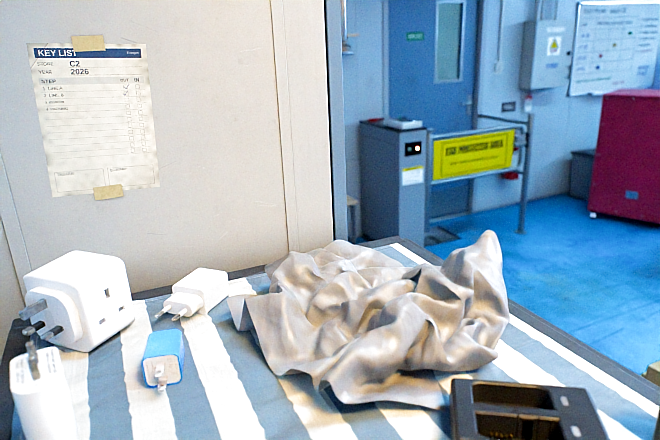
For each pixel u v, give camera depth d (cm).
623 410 35.3
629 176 418.5
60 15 47.2
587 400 32.8
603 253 376.7
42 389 30.7
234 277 58.1
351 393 35.8
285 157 60.5
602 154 428.3
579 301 312.5
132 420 36.4
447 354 37.3
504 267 361.6
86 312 42.7
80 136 50.8
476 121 444.6
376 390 37.3
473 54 427.1
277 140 59.6
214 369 41.7
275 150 59.8
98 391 39.7
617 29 479.6
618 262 361.3
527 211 470.3
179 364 39.5
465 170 379.4
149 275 57.9
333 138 62.7
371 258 57.0
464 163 377.1
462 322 41.8
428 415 35.6
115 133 52.1
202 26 52.6
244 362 42.4
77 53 48.6
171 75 52.7
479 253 43.6
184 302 48.1
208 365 42.2
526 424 32.8
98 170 52.4
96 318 43.7
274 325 43.0
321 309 44.9
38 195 50.9
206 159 56.8
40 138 49.5
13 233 50.8
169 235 57.6
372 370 36.0
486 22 418.1
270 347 42.2
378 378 38.0
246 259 62.4
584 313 299.2
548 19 444.3
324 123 61.4
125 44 50.1
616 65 492.8
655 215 412.8
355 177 410.3
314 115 60.6
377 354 35.9
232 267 61.9
